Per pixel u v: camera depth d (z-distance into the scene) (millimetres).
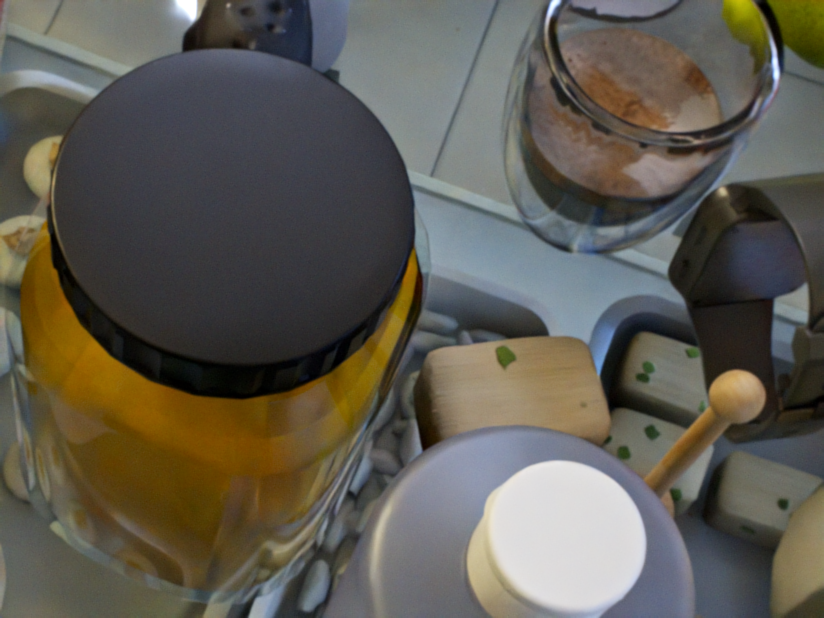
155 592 744
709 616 769
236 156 358
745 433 499
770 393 511
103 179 352
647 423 774
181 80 363
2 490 755
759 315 511
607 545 292
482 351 481
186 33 429
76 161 353
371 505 749
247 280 347
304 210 354
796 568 471
